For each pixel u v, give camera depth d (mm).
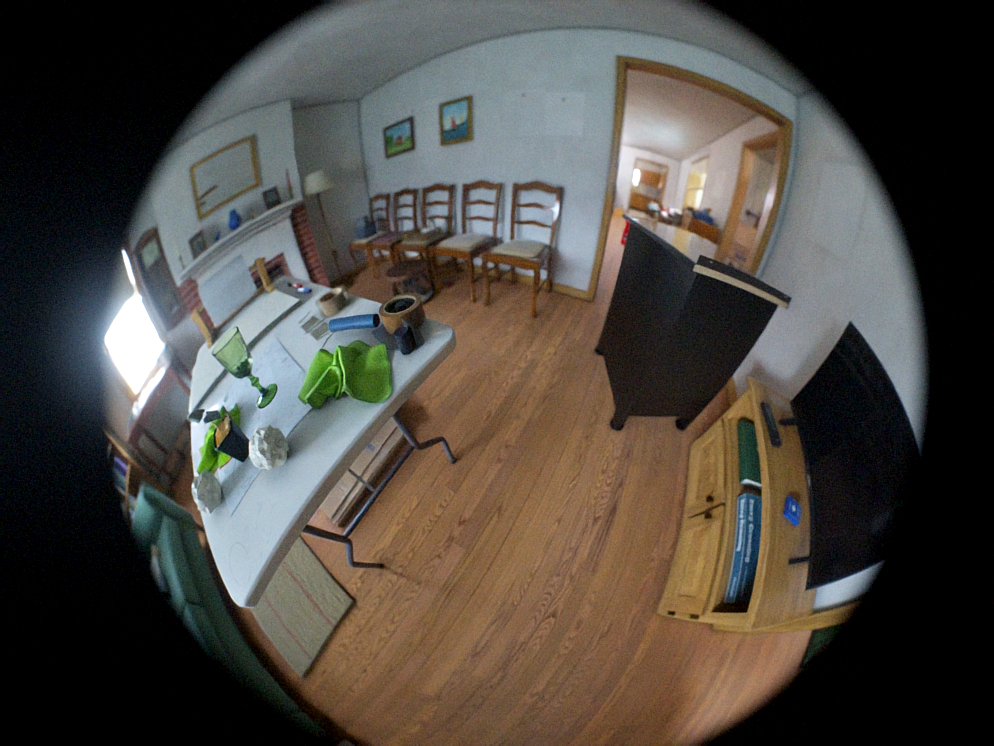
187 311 641
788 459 404
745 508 473
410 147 1545
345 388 341
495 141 1337
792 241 612
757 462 582
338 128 1218
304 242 1544
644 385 888
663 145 3151
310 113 785
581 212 1527
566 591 650
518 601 627
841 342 245
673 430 1139
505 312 1856
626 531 805
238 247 880
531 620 569
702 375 812
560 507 900
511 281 2241
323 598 482
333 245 2111
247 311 678
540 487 963
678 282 622
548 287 2046
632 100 1445
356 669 270
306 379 362
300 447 288
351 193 1950
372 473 906
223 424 207
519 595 645
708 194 2168
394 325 461
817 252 403
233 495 186
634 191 7795
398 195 1974
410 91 1047
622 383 1096
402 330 412
